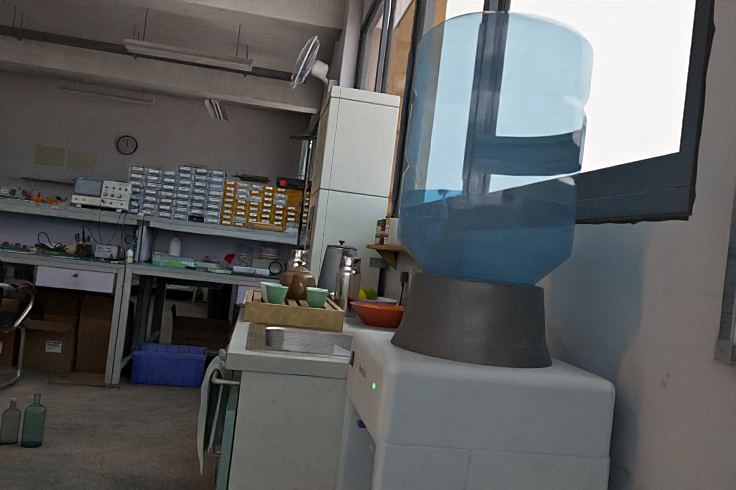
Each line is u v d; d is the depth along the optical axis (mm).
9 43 7301
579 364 1032
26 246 4371
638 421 862
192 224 4476
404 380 798
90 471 2641
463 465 812
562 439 834
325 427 1138
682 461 768
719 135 771
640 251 904
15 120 9628
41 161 9690
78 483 2507
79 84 9781
